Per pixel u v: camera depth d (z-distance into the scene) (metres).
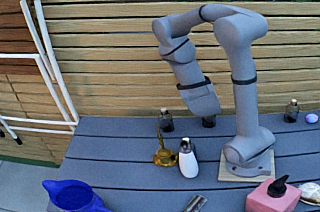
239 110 0.595
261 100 1.033
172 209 0.536
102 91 0.920
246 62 0.546
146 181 0.615
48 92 0.891
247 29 0.509
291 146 0.785
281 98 1.043
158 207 0.537
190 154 0.608
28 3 0.662
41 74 0.814
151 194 0.575
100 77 0.892
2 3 0.643
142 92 0.944
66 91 0.831
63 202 0.456
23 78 0.848
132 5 0.799
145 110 0.982
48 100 0.907
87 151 0.688
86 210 0.415
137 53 0.872
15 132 0.960
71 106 0.857
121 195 0.556
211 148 0.764
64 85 0.820
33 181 0.966
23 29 0.705
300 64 0.982
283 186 0.480
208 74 0.951
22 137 0.978
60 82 0.805
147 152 0.722
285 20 0.894
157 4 0.810
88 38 0.823
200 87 0.743
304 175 0.671
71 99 0.918
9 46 0.730
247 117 0.598
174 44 0.675
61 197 0.457
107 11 0.794
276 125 0.881
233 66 0.556
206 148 0.762
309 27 0.918
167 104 0.983
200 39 0.882
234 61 0.545
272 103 1.065
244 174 0.650
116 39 0.840
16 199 0.827
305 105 1.078
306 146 0.786
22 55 0.734
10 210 0.754
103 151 0.699
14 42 0.726
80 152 0.678
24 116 0.926
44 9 0.755
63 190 0.464
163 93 0.958
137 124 0.838
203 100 0.754
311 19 0.906
